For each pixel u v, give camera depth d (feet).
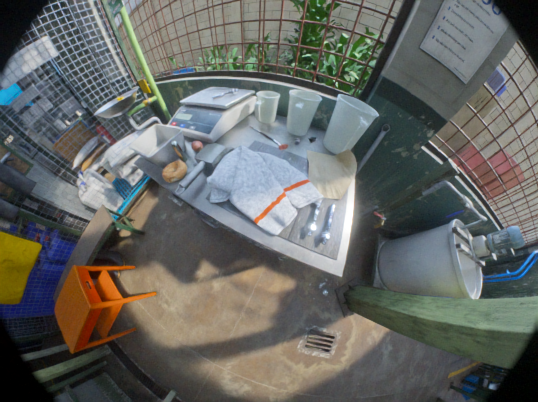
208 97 1.368
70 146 2.362
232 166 0.989
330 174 1.229
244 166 0.978
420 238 1.732
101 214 1.977
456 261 0.809
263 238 0.893
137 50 0.917
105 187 2.400
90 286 0.968
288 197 0.993
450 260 0.923
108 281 1.482
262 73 1.522
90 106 1.964
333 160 1.375
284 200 0.922
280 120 1.750
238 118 1.511
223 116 1.270
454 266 0.819
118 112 1.198
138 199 3.560
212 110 1.312
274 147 1.381
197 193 1.032
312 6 2.172
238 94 1.423
